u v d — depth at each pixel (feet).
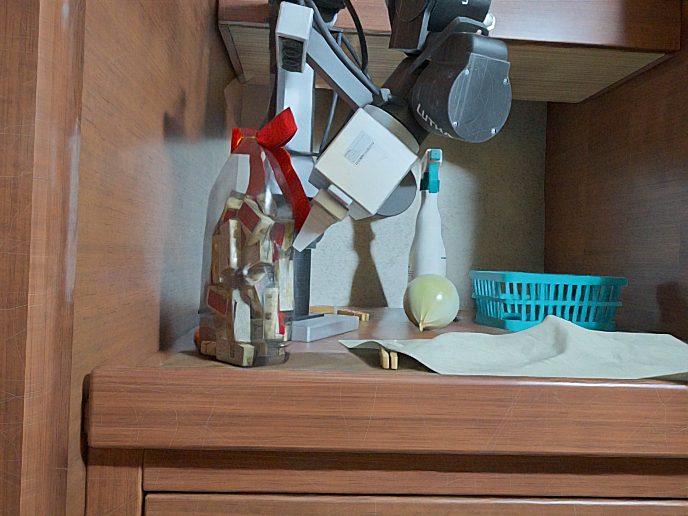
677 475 1.314
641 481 1.308
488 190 4.145
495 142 4.242
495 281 2.784
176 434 1.185
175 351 1.815
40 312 0.903
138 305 1.581
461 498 1.288
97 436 1.175
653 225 2.904
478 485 1.284
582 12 2.692
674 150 2.762
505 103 1.446
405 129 1.543
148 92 1.596
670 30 2.720
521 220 4.177
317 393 1.204
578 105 3.766
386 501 1.270
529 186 4.237
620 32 2.704
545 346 1.899
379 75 3.257
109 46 1.274
